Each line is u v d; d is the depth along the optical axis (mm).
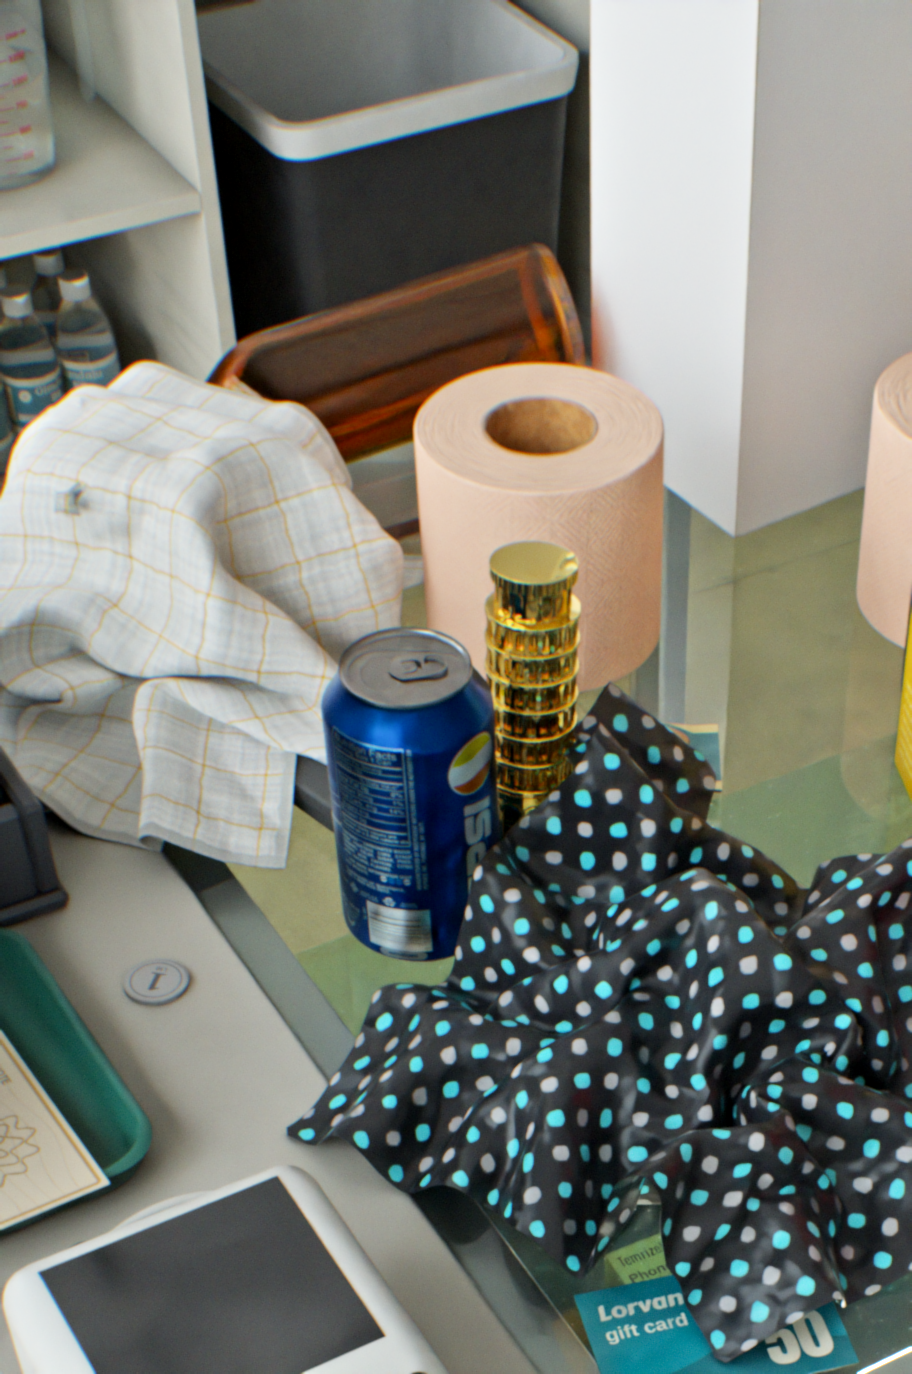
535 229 2552
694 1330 802
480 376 1025
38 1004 890
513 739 914
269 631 971
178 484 966
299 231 2406
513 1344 797
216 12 2496
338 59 2601
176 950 924
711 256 1044
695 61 994
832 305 1071
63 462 985
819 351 1084
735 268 1034
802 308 1061
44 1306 711
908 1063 882
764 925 838
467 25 2588
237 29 2520
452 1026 849
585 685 1039
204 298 2383
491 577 879
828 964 853
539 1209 807
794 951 858
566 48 2454
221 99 2388
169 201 2270
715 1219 784
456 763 848
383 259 2471
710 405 1095
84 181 2291
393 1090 839
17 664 993
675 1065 839
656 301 1093
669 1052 841
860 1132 823
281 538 1000
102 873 953
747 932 835
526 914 878
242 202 2484
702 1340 799
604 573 1001
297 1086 876
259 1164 849
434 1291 812
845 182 1030
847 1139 824
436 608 1035
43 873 924
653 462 988
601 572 1000
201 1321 707
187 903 942
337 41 2589
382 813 859
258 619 970
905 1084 878
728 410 1085
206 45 2511
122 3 2266
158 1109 866
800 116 992
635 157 1057
